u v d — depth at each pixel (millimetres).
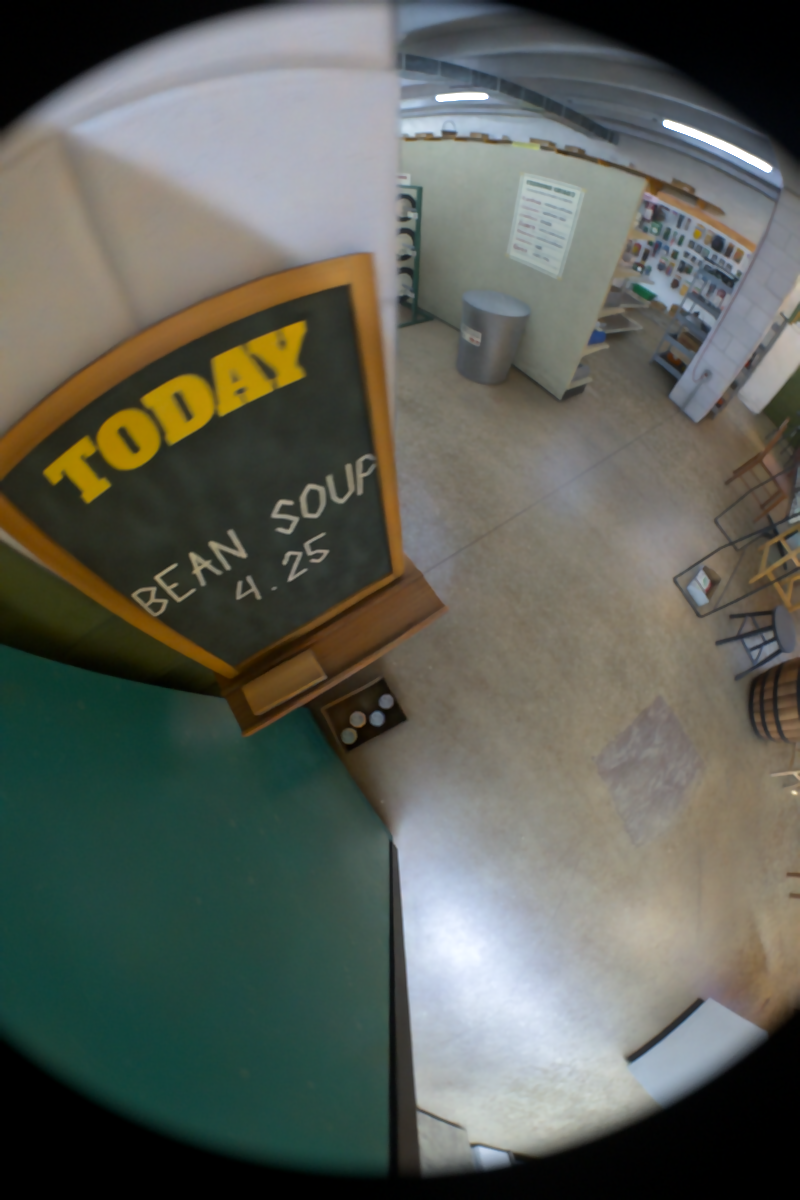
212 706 578
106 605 263
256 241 135
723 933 679
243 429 239
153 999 85
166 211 88
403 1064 147
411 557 1716
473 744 1375
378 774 1336
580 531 1768
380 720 1319
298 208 126
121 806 226
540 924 998
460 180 1322
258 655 500
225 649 447
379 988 296
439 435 2038
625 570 1673
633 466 1979
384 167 115
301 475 309
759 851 887
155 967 114
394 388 326
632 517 1810
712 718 1315
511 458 1967
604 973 787
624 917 938
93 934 97
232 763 509
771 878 745
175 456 220
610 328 2631
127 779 260
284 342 201
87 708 263
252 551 345
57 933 73
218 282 148
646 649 1498
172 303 142
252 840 395
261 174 94
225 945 194
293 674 485
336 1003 214
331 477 332
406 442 2015
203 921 201
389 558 516
